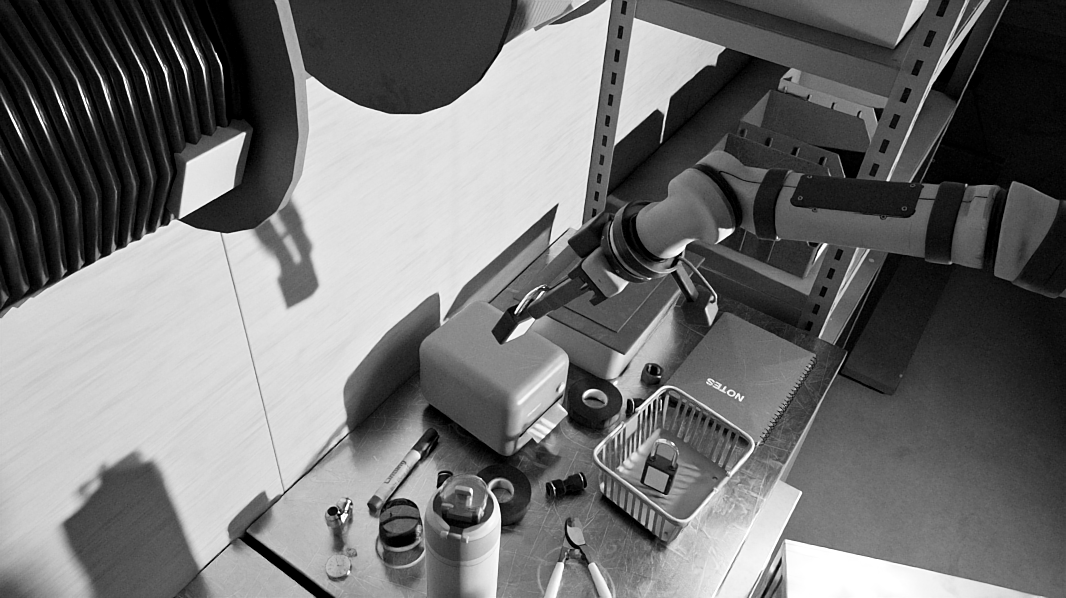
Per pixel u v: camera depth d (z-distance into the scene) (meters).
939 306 2.782
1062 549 2.130
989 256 0.532
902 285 2.722
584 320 1.157
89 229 0.320
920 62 1.033
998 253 0.525
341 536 1.000
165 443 0.821
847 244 0.584
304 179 0.826
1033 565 2.091
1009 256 0.522
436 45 0.487
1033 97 3.877
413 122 0.939
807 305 1.327
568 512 1.038
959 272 2.919
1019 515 2.195
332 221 0.891
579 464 1.092
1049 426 2.423
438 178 1.033
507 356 1.053
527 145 1.199
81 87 0.283
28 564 0.742
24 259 0.305
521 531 1.016
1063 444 2.377
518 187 1.232
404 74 0.516
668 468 1.020
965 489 2.245
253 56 0.336
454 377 1.045
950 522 2.167
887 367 2.459
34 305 0.634
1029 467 2.311
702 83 1.758
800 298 1.359
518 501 1.024
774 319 1.316
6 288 0.305
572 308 1.171
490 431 1.054
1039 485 2.269
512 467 1.061
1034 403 2.485
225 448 0.905
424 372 1.089
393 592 0.951
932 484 2.251
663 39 1.468
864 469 2.276
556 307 0.798
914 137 1.749
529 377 1.029
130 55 0.294
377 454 1.089
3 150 0.271
